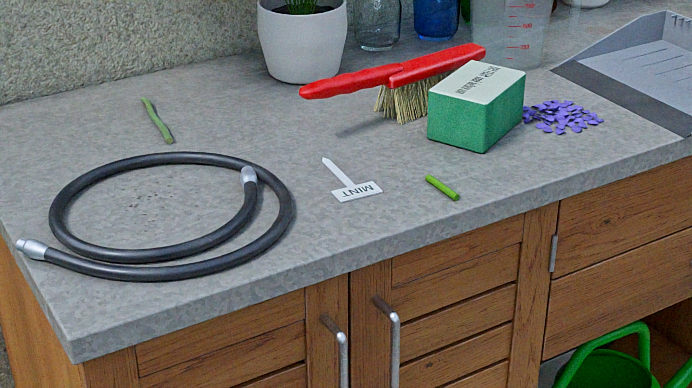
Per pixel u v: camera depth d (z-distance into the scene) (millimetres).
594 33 1472
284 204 1011
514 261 1142
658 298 1325
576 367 1485
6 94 1265
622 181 1176
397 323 1013
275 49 1281
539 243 1145
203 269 917
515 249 1133
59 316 870
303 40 1262
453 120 1133
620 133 1179
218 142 1165
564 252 1176
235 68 1361
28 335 1158
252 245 945
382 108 1236
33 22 1243
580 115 1216
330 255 957
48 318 904
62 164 1119
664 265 1299
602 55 1385
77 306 883
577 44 1433
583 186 1110
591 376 1670
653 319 1968
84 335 849
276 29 1264
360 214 1020
